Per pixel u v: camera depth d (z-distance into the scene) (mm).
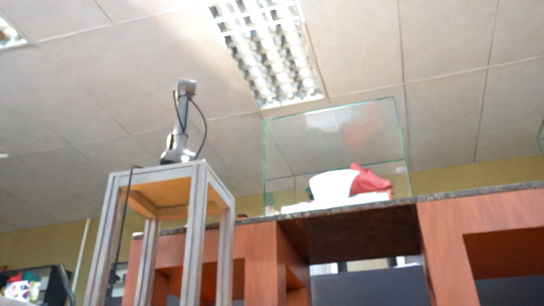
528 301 2647
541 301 2631
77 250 5576
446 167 4819
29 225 5894
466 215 1584
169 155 1658
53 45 3240
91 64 3403
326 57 3384
